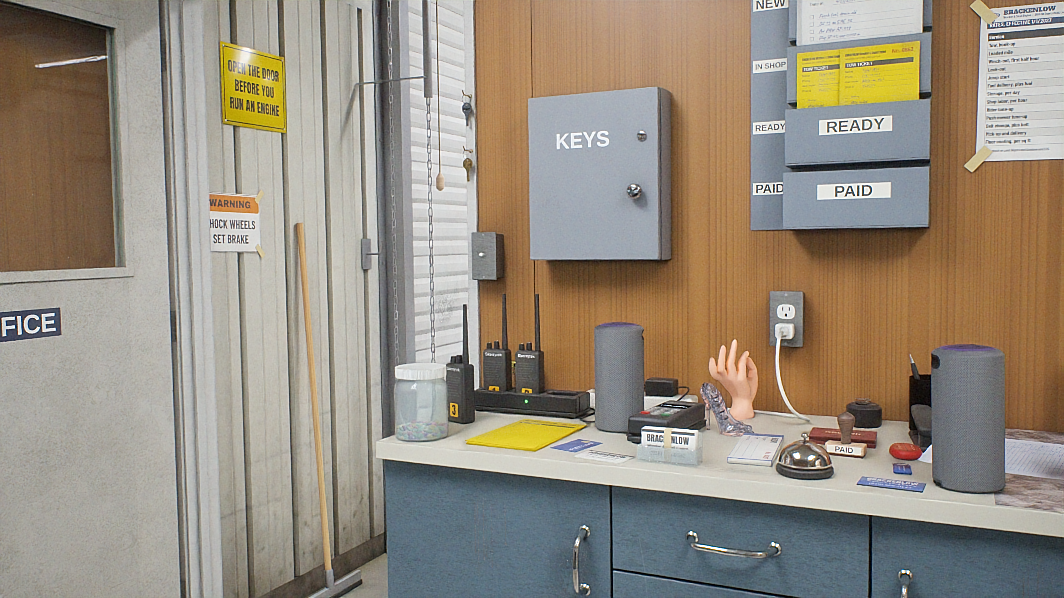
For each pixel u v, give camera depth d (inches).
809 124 67.94
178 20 101.02
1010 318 65.24
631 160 73.48
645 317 77.54
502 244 82.97
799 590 52.69
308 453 127.27
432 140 153.17
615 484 56.38
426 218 151.13
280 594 122.42
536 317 73.61
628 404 65.70
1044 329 64.33
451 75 159.43
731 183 73.58
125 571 94.47
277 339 121.26
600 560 58.22
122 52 93.10
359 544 138.54
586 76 78.62
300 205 124.99
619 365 65.48
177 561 100.96
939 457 50.41
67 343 87.81
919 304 67.87
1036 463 55.39
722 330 74.64
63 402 87.49
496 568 61.71
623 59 77.03
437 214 154.19
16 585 83.24
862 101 66.62
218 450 111.66
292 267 123.66
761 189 72.37
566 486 58.98
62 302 87.25
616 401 65.68
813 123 67.81
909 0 65.20
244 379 116.20
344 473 134.88
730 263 74.01
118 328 93.27
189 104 102.08
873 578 50.82
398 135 141.27
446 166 157.22
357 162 136.74
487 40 82.68
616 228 74.40
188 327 102.95
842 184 66.40
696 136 74.63
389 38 134.64
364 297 139.87
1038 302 64.40
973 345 50.34
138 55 95.16
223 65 111.38
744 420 69.91
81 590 89.61
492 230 83.63
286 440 123.03
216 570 107.40
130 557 95.04
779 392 72.87
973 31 65.19
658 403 73.28
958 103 65.90
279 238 121.20
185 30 101.40
